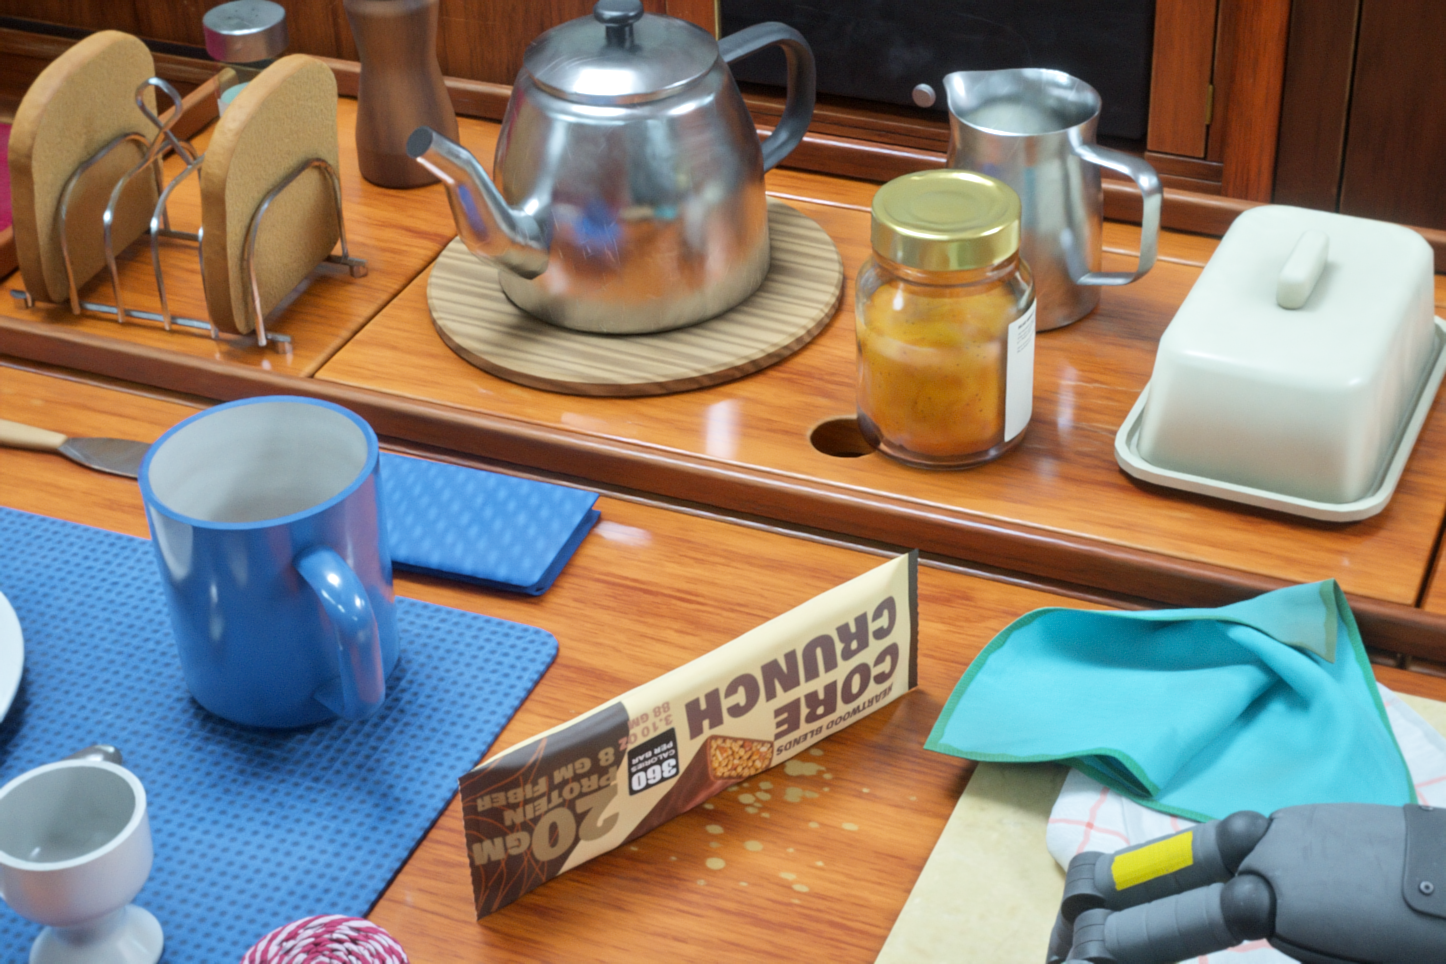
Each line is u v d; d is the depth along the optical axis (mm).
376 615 870
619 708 797
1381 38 2180
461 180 1032
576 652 917
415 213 1210
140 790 765
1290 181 2287
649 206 1051
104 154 1129
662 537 975
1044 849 815
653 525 982
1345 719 818
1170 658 891
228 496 898
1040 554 934
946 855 815
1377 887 538
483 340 1087
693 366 1062
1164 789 815
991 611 928
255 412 886
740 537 973
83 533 987
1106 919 566
